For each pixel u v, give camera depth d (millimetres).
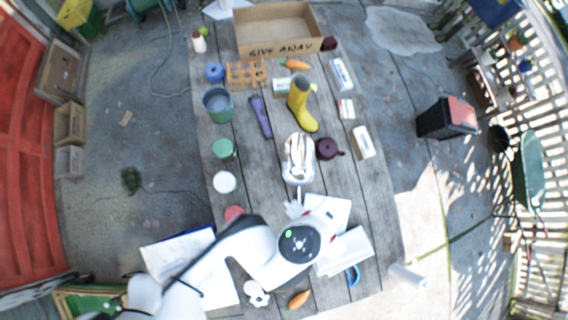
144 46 1784
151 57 1767
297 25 983
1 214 757
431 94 1894
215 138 872
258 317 767
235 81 909
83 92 1671
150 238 1525
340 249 507
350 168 887
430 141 1806
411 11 2100
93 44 1766
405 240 1648
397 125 1803
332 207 482
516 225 1751
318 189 866
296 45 875
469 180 1780
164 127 1671
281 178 864
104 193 1547
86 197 1524
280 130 893
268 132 855
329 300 796
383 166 898
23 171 1107
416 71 1925
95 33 1750
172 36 1815
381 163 900
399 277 715
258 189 852
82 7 1424
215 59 929
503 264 1660
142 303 461
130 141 1633
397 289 1574
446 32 2100
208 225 1446
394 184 1717
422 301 1562
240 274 794
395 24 2017
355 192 873
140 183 1587
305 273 376
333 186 871
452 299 1572
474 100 1950
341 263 752
